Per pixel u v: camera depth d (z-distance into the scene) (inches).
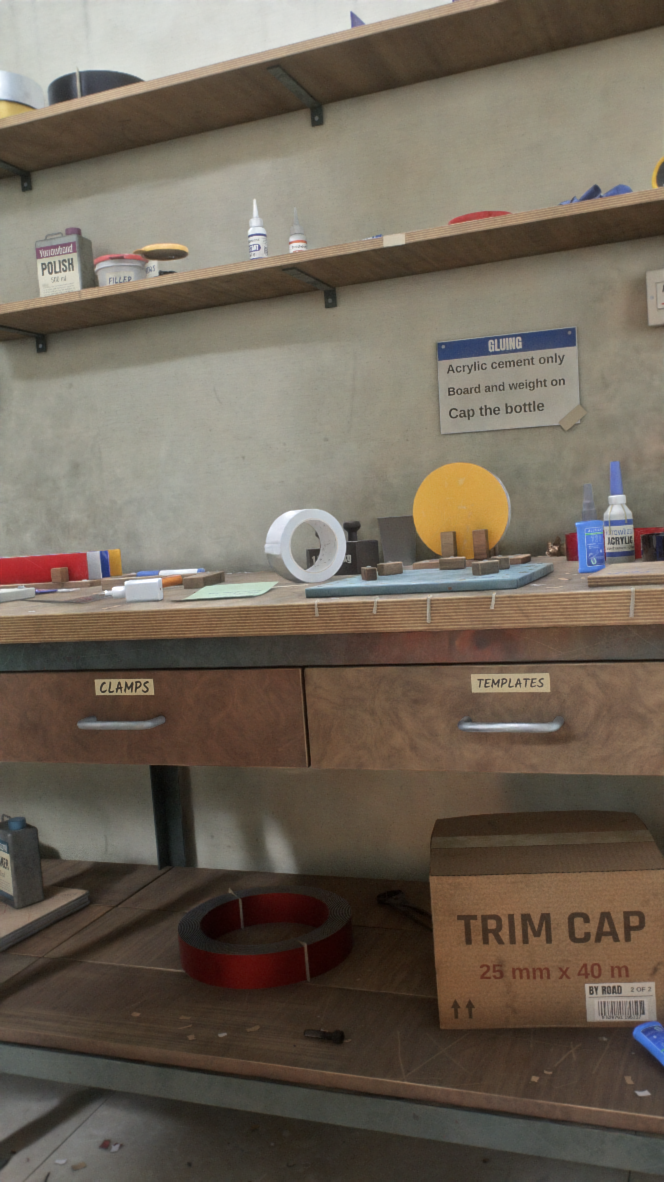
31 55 79.42
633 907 49.72
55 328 79.05
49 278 75.83
